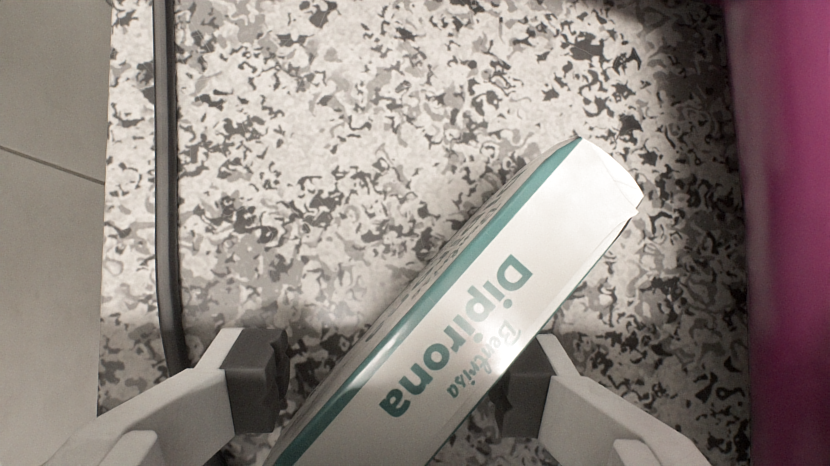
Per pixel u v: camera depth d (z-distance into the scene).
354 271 0.129
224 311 0.125
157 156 0.122
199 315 0.124
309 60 0.133
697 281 0.136
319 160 0.131
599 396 0.078
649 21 0.143
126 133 0.127
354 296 0.128
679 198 0.139
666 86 0.142
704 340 0.135
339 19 0.135
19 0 0.383
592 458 0.078
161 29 0.125
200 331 0.124
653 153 0.139
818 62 0.091
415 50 0.136
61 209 0.431
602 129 0.139
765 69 0.099
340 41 0.135
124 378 0.121
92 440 0.064
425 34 0.137
